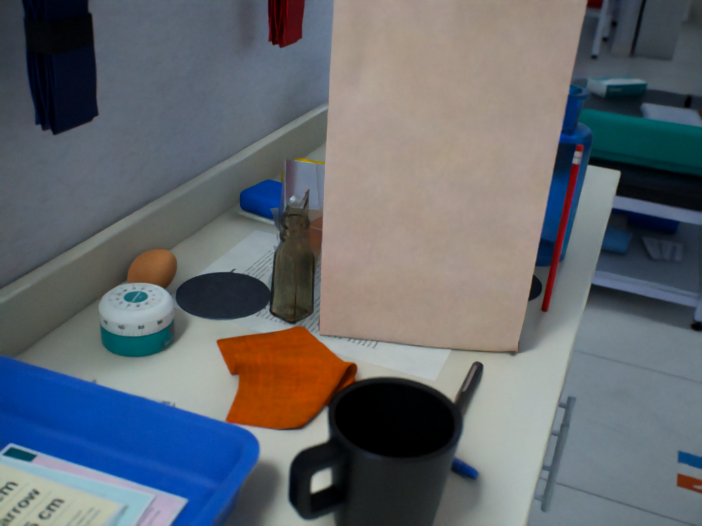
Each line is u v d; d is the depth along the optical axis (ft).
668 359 7.572
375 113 2.176
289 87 3.869
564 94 2.128
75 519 1.767
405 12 2.045
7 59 2.141
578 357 7.489
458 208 2.283
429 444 1.839
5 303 2.251
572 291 2.970
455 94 2.131
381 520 1.688
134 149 2.783
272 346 2.467
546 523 5.541
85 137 2.520
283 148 3.795
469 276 2.384
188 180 3.178
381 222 2.323
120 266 2.744
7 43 2.128
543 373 2.467
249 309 2.667
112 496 1.843
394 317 2.481
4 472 1.881
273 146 3.684
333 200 2.309
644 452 6.309
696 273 8.364
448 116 2.161
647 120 7.691
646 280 8.132
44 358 2.349
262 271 2.933
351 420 1.828
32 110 2.273
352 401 1.810
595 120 7.813
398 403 1.855
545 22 2.039
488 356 2.531
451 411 1.752
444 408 1.779
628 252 8.715
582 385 7.081
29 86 2.240
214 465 1.902
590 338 7.815
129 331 2.336
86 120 2.224
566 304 2.876
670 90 17.512
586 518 5.612
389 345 2.545
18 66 2.184
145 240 2.854
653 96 10.577
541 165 2.218
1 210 2.251
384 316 2.482
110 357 2.378
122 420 1.954
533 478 2.035
